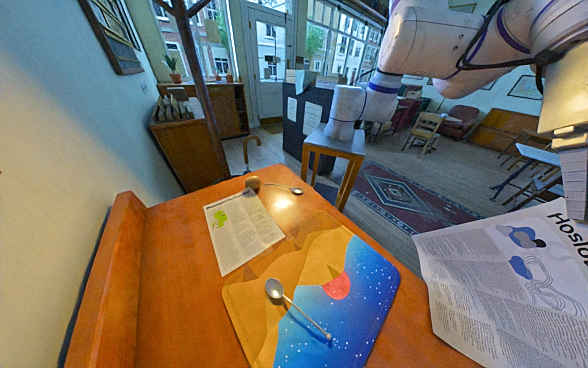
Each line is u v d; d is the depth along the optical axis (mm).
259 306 224
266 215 376
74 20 404
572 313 109
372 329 208
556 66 127
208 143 1016
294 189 462
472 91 276
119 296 185
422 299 243
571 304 110
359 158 733
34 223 161
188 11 433
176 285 238
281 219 370
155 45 1845
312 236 333
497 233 172
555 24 126
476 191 1954
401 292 252
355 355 185
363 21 3869
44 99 231
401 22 213
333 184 1875
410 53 229
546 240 128
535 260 138
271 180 497
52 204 190
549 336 124
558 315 118
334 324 211
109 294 172
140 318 198
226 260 279
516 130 3314
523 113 3135
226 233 326
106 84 488
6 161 153
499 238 171
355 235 342
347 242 326
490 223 178
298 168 2127
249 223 353
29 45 230
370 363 181
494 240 177
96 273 185
